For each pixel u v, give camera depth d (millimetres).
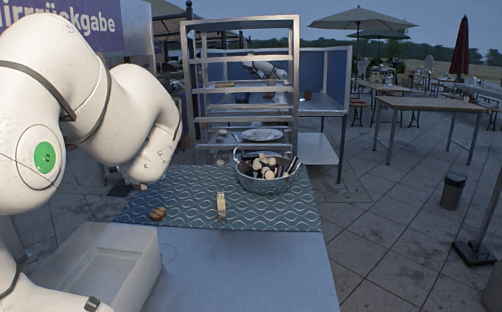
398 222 2198
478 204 2313
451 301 1373
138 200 1014
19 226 2307
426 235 1991
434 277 1575
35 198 154
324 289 592
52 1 530
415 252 1826
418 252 1822
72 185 3166
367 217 2310
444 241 1896
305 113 2667
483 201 2352
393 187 2787
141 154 360
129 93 287
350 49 2411
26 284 254
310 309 543
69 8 591
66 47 177
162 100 330
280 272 654
